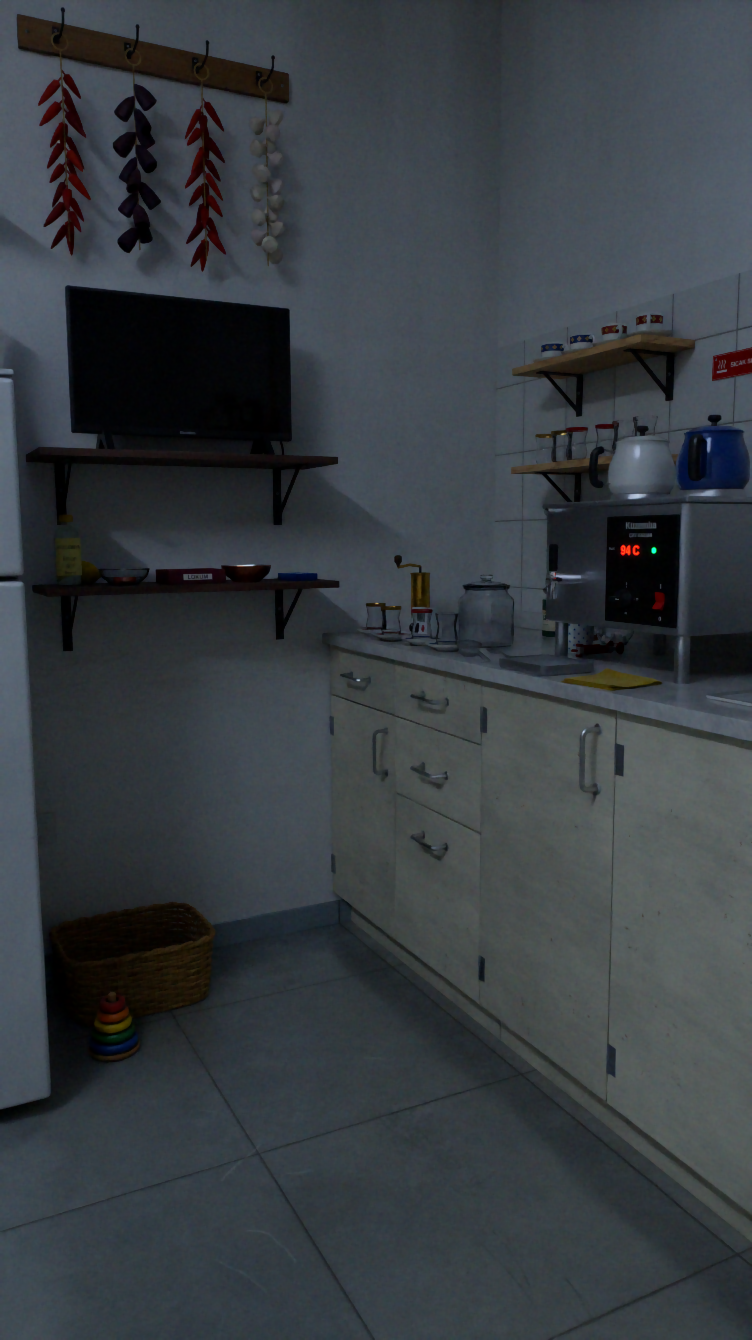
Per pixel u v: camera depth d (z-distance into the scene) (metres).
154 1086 2.073
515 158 2.842
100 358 2.322
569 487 2.702
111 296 2.318
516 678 1.960
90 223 2.417
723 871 1.529
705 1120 1.598
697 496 1.739
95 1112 1.980
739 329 2.143
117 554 2.537
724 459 1.828
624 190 2.449
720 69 2.156
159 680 2.624
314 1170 1.794
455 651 2.342
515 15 2.800
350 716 2.735
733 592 1.808
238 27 2.525
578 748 1.833
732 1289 1.504
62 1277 1.538
